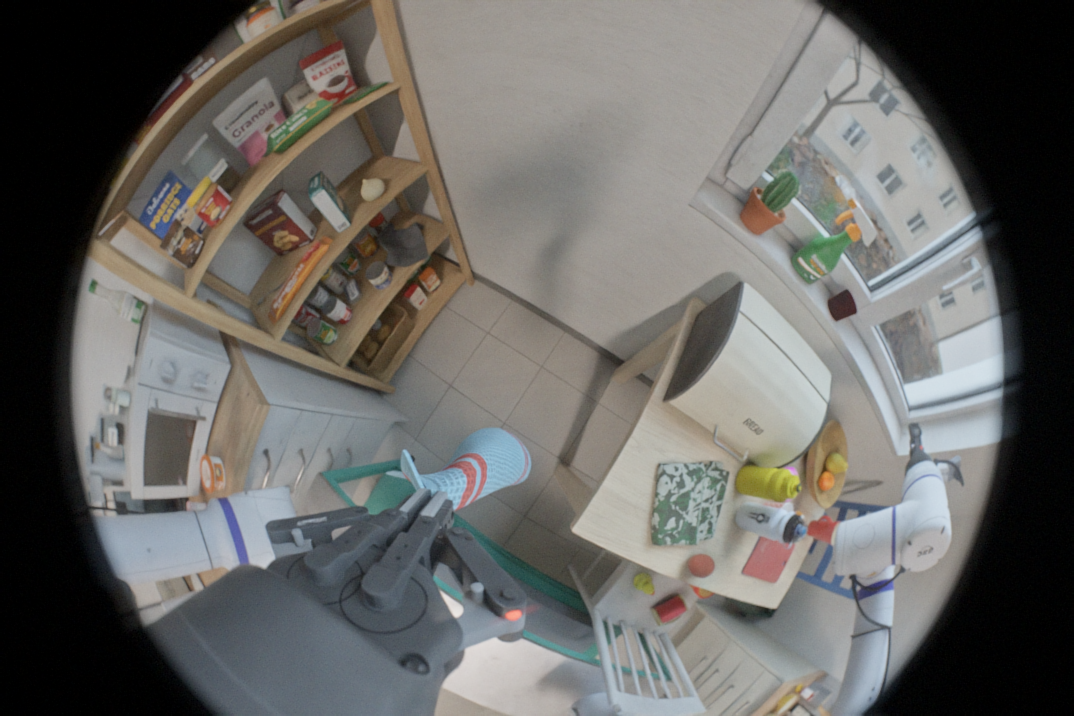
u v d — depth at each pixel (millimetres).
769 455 437
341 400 760
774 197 272
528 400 1267
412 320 1209
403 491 949
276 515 306
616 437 1242
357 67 274
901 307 171
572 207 601
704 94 185
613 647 501
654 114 270
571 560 1106
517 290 1257
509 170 576
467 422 1235
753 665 387
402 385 1261
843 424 474
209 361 271
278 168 237
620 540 469
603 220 585
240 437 323
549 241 787
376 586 55
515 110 383
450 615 59
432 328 1329
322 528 84
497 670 427
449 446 1208
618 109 294
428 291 1244
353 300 822
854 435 448
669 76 187
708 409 459
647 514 482
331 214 472
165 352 142
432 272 1120
